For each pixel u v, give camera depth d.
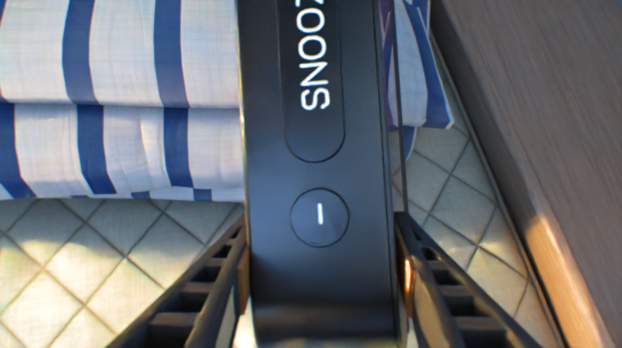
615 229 0.409
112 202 0.388
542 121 0.454
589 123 0.455
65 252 0.369
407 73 0.253
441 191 0.408
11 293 0.354
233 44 0.235
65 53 0.235
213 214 0.387
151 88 0.237
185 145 0.271
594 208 0.417
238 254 0.096
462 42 0.450
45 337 0.342
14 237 0.373
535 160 0.435
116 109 0.261
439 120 0.258
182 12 0.242
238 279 0.092
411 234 0.106
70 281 0.359
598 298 0.382
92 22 0.240
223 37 0.236
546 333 0.364
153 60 0.233
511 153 0.401
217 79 0.236
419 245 0.100
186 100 0.240
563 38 0.500
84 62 0.234
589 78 0.479
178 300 0.081
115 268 0.366
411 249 0.098
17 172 0.265
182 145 0.271
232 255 0.095
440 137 0.429
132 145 0.270
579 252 0.399
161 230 0.380
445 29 0.477
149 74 0.235
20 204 0.384
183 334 0.073
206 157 0.275
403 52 0.257
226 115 0.268
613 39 0.503
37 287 0.356
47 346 0.340
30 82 0.236
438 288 0.082
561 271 0.361
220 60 0.234
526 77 0.475
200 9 0.243
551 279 0.377
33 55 0.235
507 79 0.473
